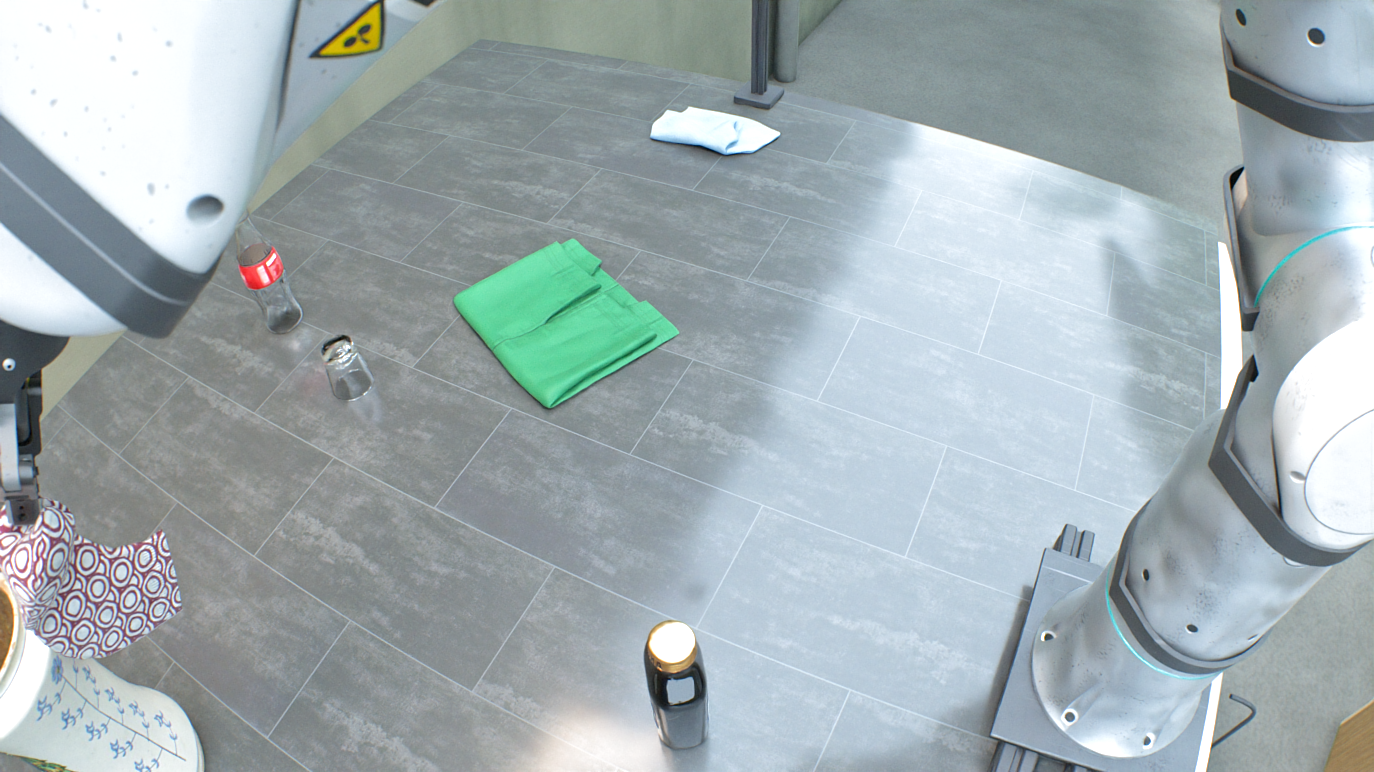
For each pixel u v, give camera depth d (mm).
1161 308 930
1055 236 1019
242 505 766
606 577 717
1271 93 279
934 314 923
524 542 741
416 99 1298
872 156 1137
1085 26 3597
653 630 534
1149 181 2670
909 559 720
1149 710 512
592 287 950
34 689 385
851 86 3056
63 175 123
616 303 932
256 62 131
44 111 115
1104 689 528
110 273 136
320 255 1027
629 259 994
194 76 123
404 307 951
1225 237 422
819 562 722
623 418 834
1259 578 378
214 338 931
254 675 644
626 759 608
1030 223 1037
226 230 150
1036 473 776
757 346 895
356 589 706
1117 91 3130
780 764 603
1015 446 799
